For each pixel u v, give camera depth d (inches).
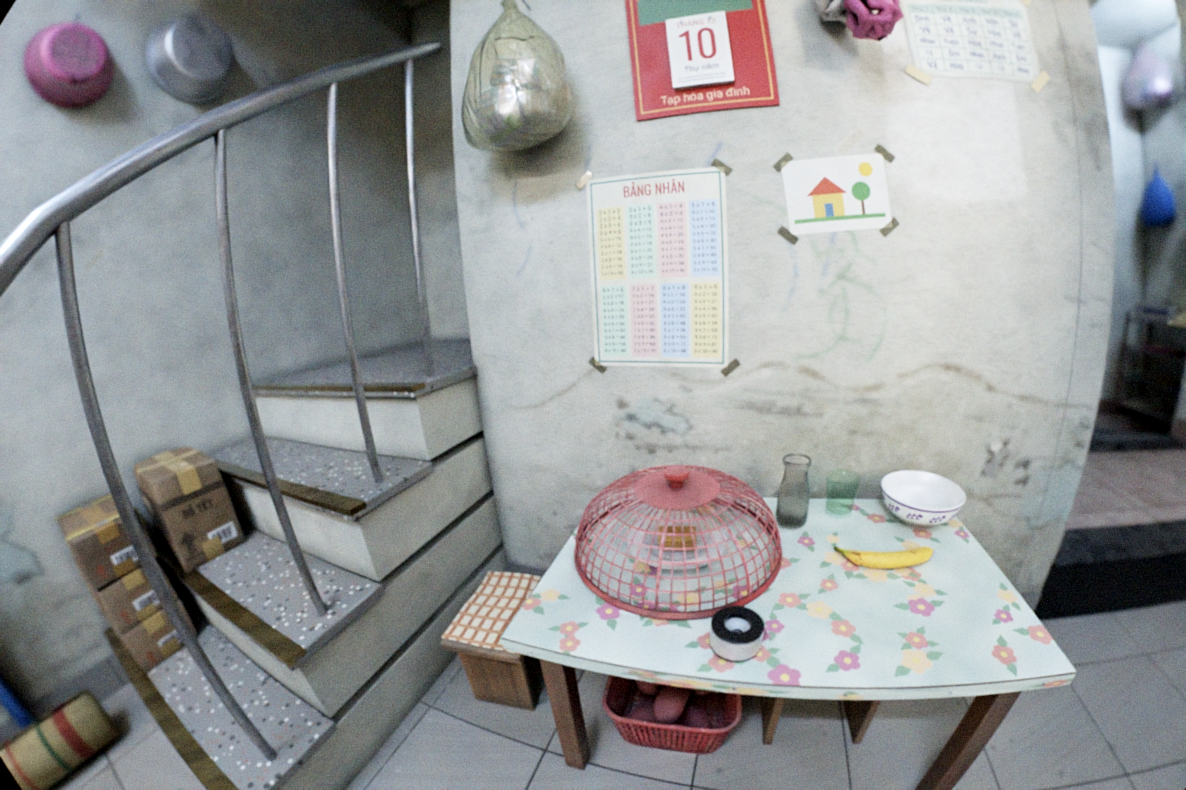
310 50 45.21
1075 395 23.51
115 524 21.49
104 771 15.04
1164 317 52.48
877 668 15.37
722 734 23.64
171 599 14.49
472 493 40.98
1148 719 13.58
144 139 27.42
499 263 37.57
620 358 36.10
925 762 19.83
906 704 25.17
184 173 32.89
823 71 24.84
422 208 72.58
